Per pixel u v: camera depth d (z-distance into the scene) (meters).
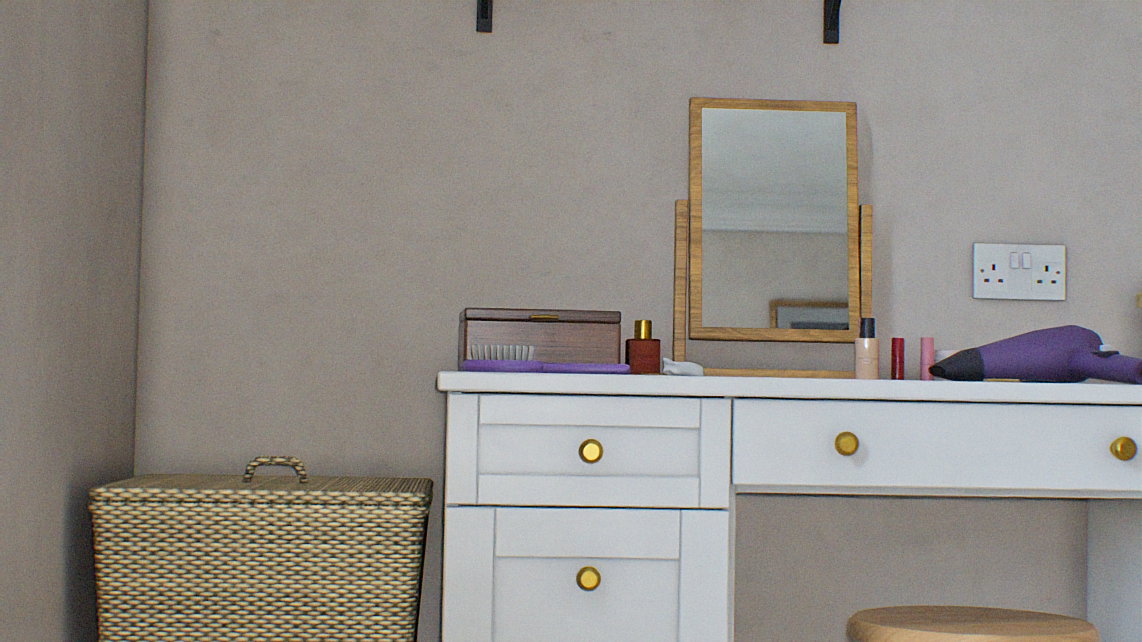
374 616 2.175
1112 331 2.686
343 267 2.614
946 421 2.190
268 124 2.617
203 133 2.610
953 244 2.677
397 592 2.176
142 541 2.155
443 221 2.627
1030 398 2.187
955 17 2.695
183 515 2.157
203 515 2.159
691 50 2.666
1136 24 2.714
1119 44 2.710
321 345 2.606
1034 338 2.430
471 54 2.643
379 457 2.603
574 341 2.392
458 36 2.643
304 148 2.619
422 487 2.302
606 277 2.639
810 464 2.176
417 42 2.638
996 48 2.697
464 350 2.375
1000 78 2.695
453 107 2.637
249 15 2.624
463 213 2.630
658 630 2.160
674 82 2.661
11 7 1.832
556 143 2.645
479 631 2.139
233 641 2.164
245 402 2.594
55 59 2.031
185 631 2.160
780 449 2.175
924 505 2.653
